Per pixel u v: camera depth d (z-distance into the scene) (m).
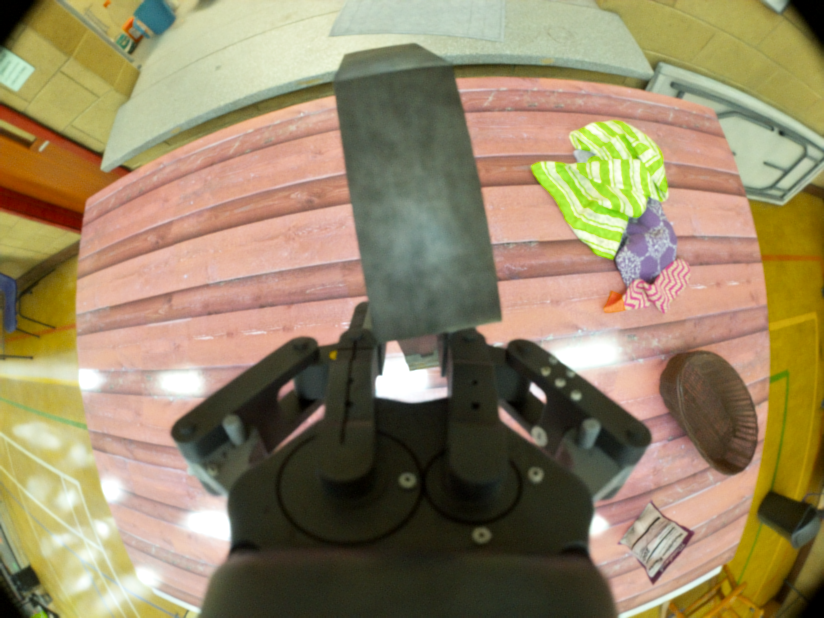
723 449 0.492
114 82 0.580
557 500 0.060
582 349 0.545
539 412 0.109
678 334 0.526
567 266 0.553
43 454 1.740
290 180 0.604
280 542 0.051
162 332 0.618
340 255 0.588
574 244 0.554
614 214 0.530
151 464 0.610
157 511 0.606
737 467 0.435
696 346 0.520
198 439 0.070
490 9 0.576
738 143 0.925
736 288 0.513
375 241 0.095
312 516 0.057
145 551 0.608
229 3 0.660
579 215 0.538
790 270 1.261
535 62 0.590
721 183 0.524
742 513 0.472
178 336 0.613
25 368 1.802
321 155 0.601
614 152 0.524
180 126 0.646
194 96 0.636
